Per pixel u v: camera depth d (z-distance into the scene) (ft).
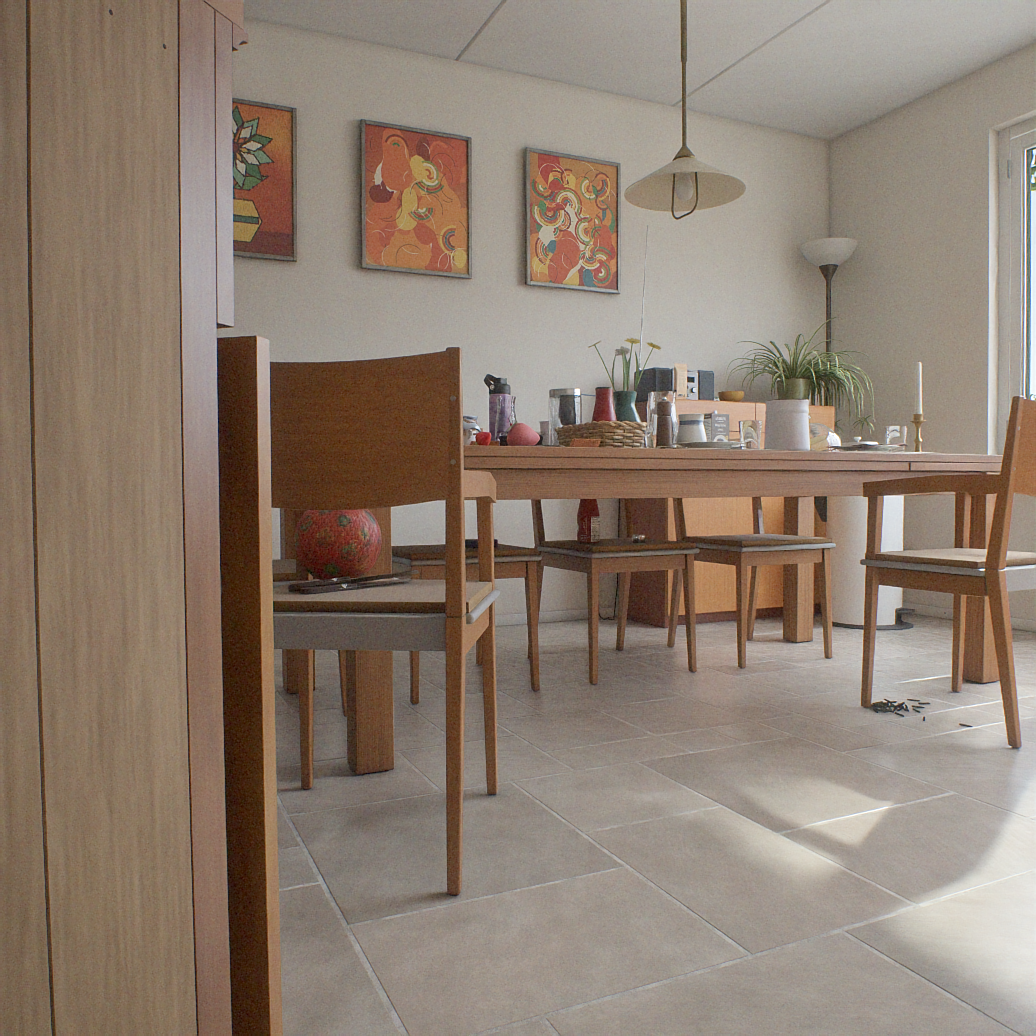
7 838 1.599
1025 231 13.127
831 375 14.776
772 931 4.230
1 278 1.581
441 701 8.915
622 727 7.908
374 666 6.612
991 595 7.298
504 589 13.862
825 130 15.885
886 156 15.160
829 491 8.510
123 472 1.862
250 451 2.301
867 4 11.655
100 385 1.801
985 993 3.667
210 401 2.119
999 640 7.238
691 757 7.010
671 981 3.810
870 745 7.282
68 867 1.729
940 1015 3.521
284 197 12.154
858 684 9.544
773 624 13.786
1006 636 7.194
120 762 1.858
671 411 9.004
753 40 12.647
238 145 11.872
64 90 1.702
